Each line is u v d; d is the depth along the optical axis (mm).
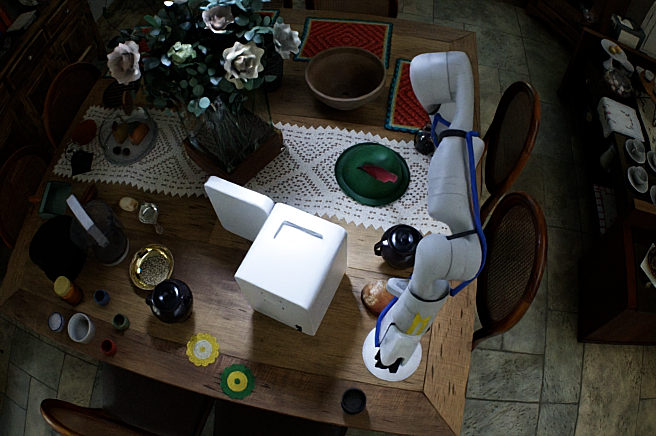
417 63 726
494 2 3172
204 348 1207
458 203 677
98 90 1727
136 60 883
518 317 1154
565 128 2527
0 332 2007
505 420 1778
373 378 1161
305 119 1574
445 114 858
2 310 1261
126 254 1352
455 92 719
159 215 1398
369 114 1575
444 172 688
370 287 1224
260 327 1237
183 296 1173
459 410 1106
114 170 1509
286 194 1429
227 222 1309
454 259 661
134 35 989
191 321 1249
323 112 1586
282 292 1007
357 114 1577
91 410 1321
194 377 1172
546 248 1123
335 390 1149
